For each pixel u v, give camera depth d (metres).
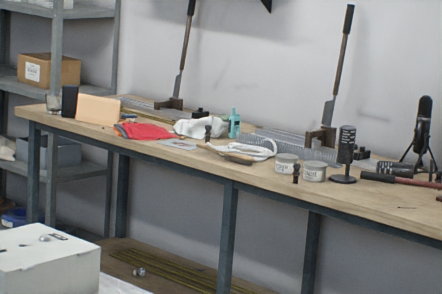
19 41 5.651
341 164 3.989
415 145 3.989
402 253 4.225
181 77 4.749
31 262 2.499
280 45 4.492
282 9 4.459
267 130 4.370
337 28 4.288
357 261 4.376
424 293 4.181
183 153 4.007
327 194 3.583
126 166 5.135
